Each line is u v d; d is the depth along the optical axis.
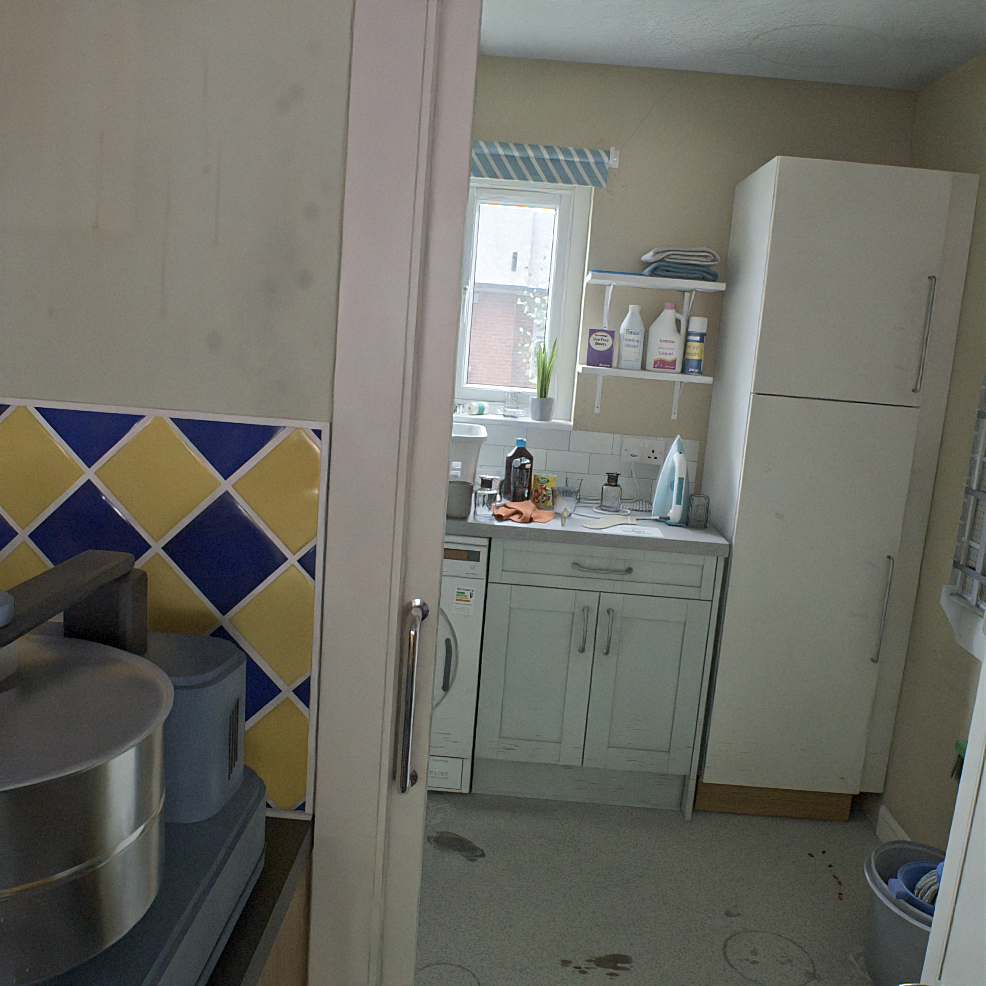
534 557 2.750
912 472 2.696
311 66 0.885
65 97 0.898
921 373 2.589
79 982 0.590
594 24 2.666
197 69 0.889
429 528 1.011
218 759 0.805
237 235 0.915
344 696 0.976
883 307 2.599
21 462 0.954
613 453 3.258
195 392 0.943
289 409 0.943
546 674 2.810
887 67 2.811
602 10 2.544
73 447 0.949
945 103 2.806
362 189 0.888
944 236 2.559
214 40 0.884
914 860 2.299
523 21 2.690
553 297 3.325
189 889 0.699
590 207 3.236
